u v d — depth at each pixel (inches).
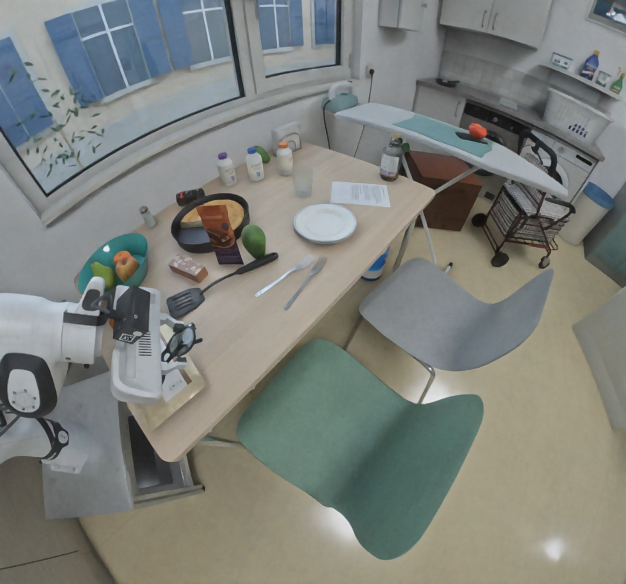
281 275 25.74
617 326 36.28
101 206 27.31
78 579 18.62
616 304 36.57
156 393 12.22
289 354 51.62
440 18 50.73
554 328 51.04
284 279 25.43
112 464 21.37
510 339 21.21
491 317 31.21
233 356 20.97
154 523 32.45
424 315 35.81
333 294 24.19
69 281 28.33
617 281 57.85
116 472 20.92
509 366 46.94
